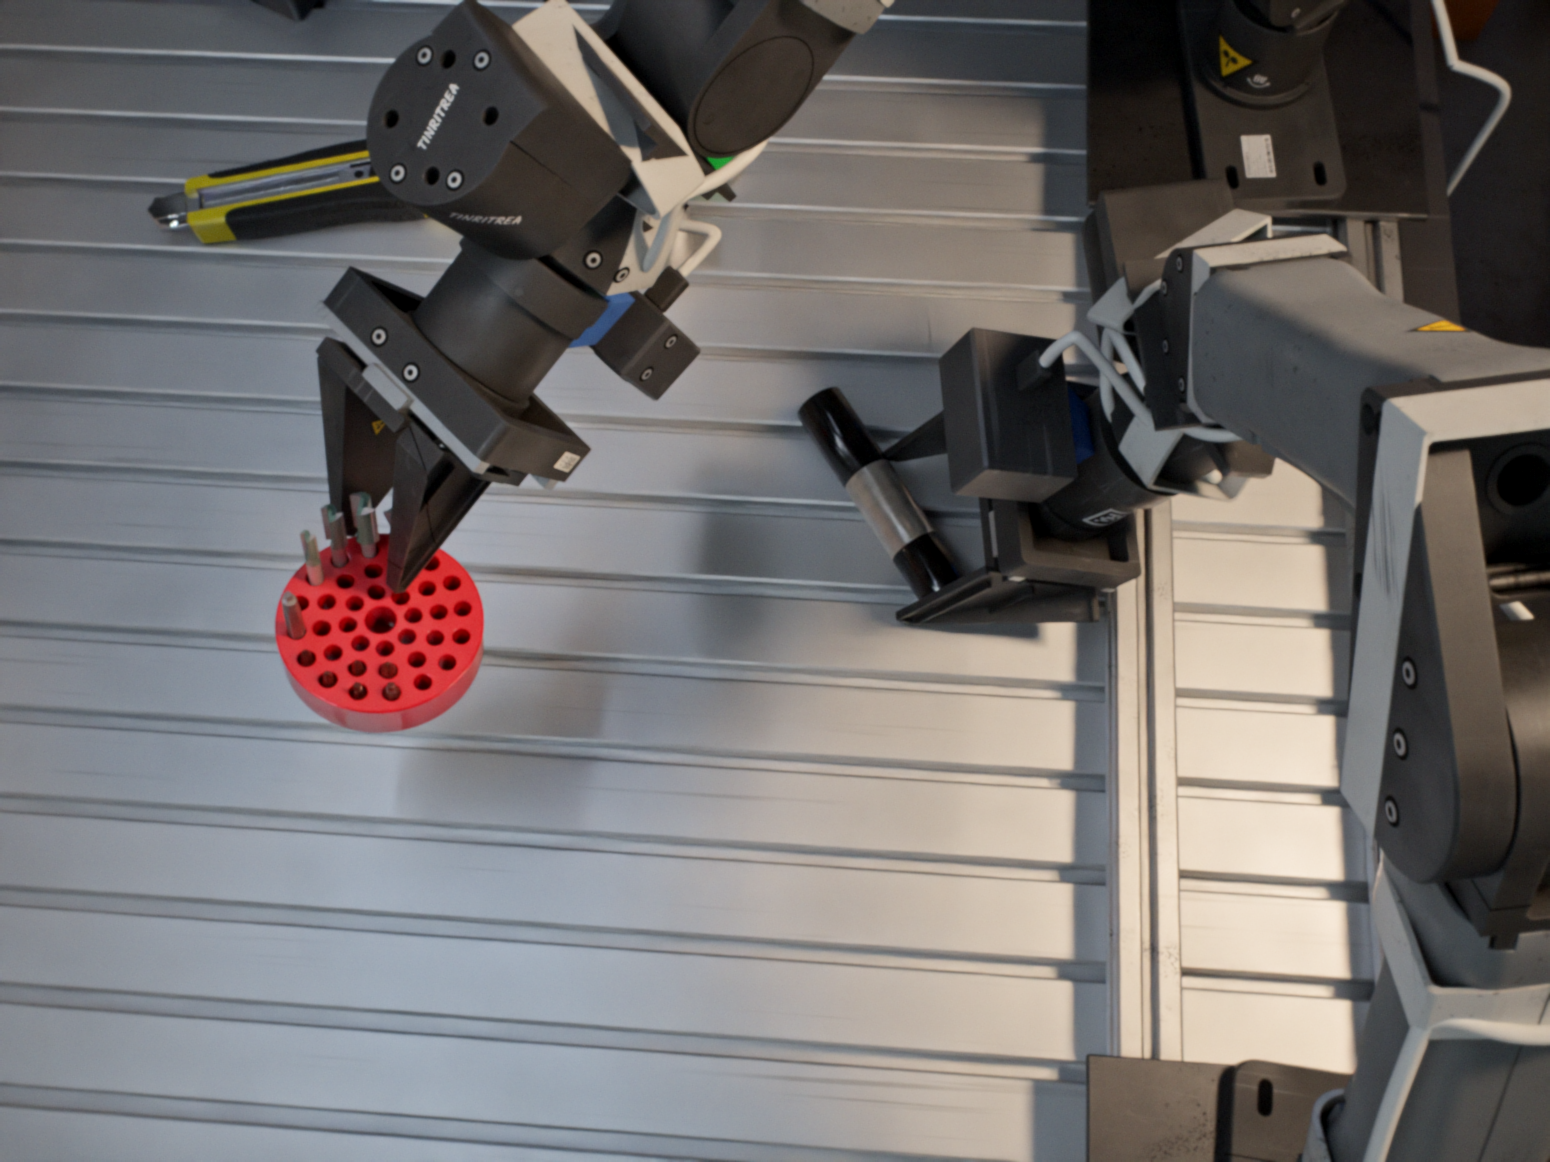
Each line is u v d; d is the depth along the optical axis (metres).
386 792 0.762
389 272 0.870
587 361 0.845
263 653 0.790
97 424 0.841
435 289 0.583
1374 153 0.833
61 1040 0.724
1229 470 0.616
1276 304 0.490
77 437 0.838
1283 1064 0.659
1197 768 0.753
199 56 0.931
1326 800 0.757
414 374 0.572
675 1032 0.717
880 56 0.911
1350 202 0.822
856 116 0.896
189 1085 0.715
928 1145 0.695
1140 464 0.643
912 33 0.916
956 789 0.753
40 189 0.897
